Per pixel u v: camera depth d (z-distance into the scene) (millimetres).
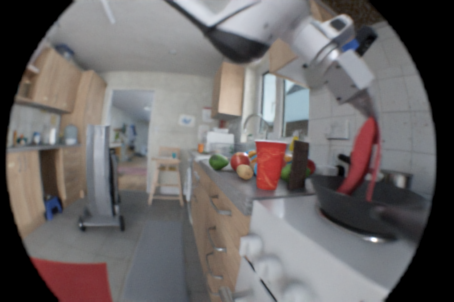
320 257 114
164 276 898
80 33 904
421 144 195
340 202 146
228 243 452
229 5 147
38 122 1015
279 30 159
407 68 183
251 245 219
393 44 200
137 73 2481
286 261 162
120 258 957
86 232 1107
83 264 156
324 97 709
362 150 181
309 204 252
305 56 198
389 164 356
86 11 598
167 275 916
